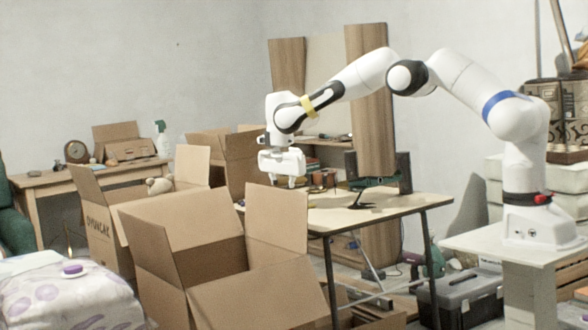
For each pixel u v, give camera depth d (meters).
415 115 3.571
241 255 2.195
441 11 3.654
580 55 4.258
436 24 3.631
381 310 3.089
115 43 4.287
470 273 3.030
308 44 4.298
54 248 4.206
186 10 4.516
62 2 4.095
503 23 4.075
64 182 3.725
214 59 4.655
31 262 2.212
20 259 2.278
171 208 2.123
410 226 3.772
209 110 4.671
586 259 3.220
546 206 1.729
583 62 4.055
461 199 3.886
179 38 4.508
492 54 4.014
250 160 2.474
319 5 4.138
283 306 1.789
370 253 3.736
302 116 2.004
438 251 3.530
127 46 4.329
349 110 3.923
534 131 1.699
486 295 2.868
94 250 2.411
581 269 3.071
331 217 2.062
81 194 2.401
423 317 2.918
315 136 4.182
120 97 4.336
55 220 4.193
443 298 2.786
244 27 4.753
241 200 2.412
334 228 1.922
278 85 4.236
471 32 3.855
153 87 4.445
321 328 2.467
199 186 2.448
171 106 4.523
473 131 3.927
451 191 3.815
